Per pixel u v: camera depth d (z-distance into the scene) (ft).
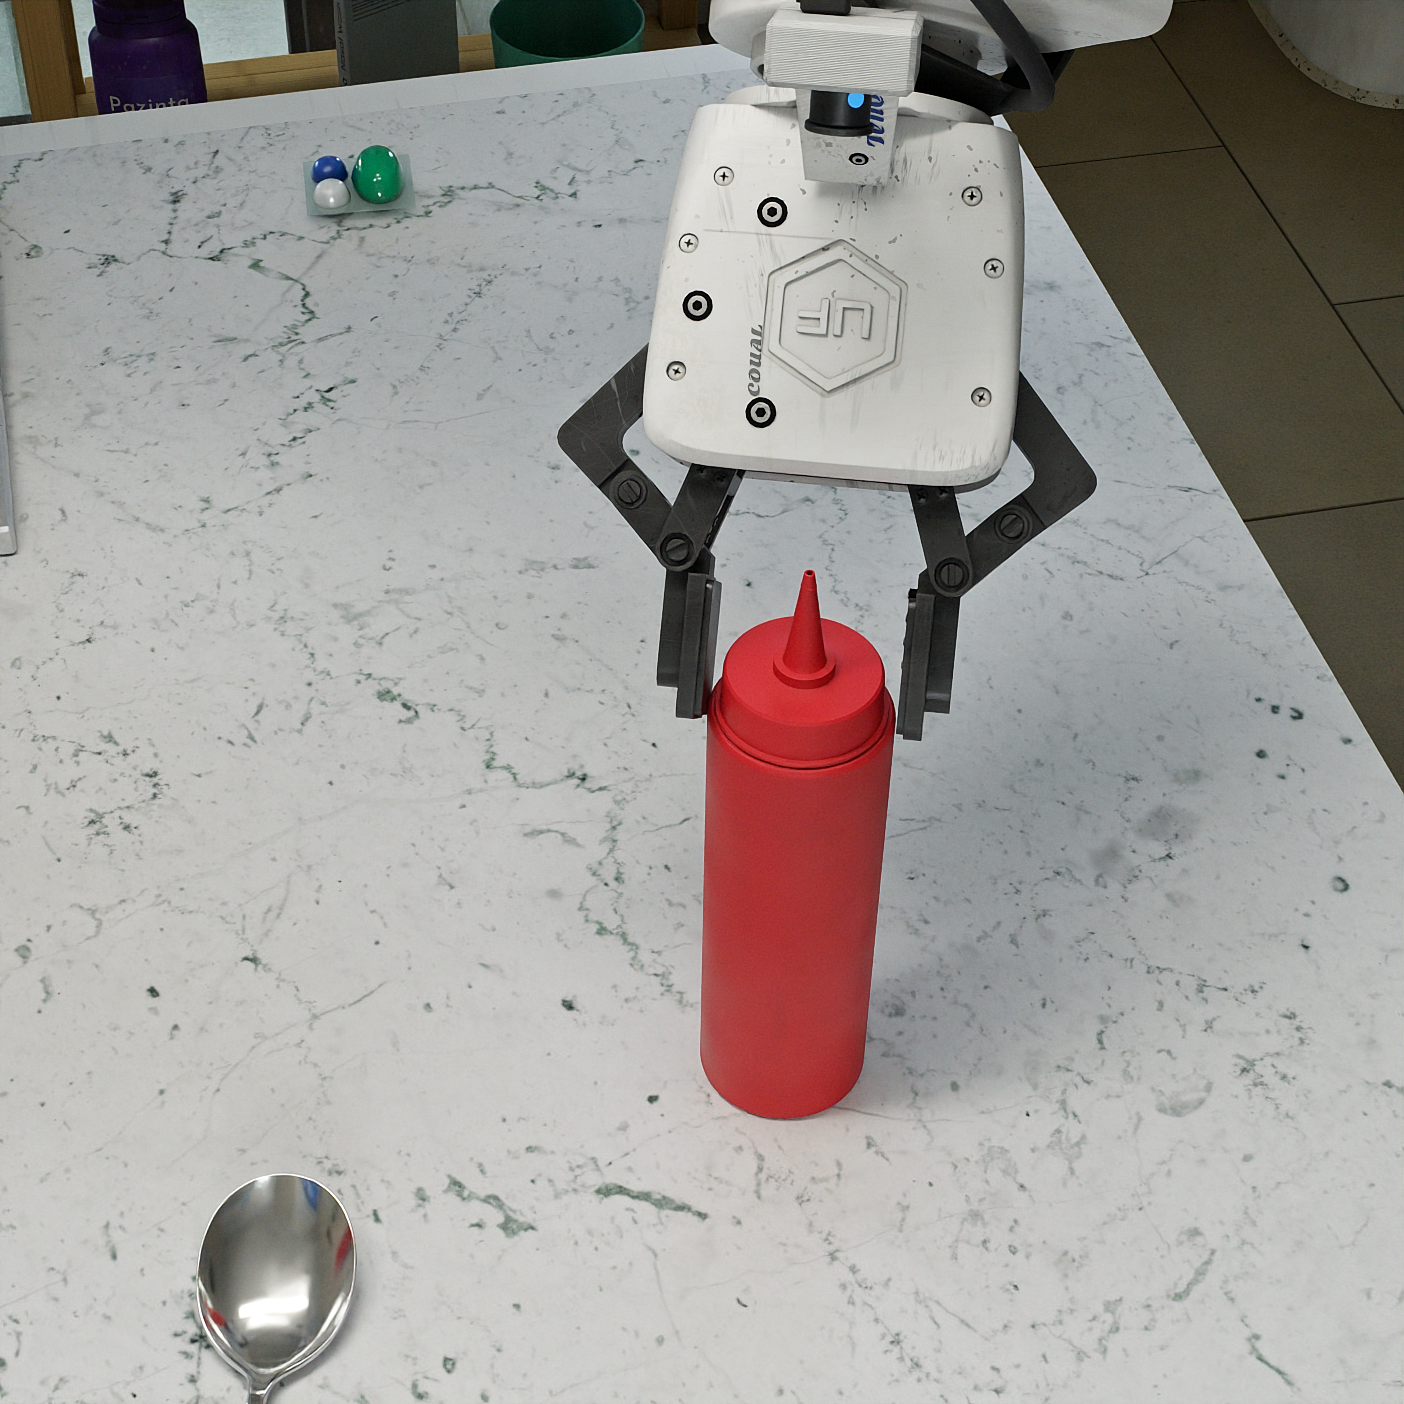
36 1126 2.816
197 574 3.440
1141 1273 2.701
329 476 3.583
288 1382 2.601
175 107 4.247
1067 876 3.085
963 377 2.415
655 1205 2.754
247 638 3.355
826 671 2.482
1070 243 3.988
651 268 3.930
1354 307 9.046
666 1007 2.941
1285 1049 2.908
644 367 2.509
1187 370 8.784
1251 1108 2.851
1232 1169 2.794
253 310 3.846
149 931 3.010
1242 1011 2.945
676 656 2.503
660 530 2.503
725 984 2.722
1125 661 3.343
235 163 4.117
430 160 4.128
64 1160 2.785
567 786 3.178
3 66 9.711
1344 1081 2.878
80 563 3.453
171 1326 2.645
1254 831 3.139
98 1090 2.851
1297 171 9.634
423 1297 2.672
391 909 3.038
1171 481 3.595
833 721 2.454
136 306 3.851
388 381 3.731
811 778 2.478
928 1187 2.774
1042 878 3.082
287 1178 2.682
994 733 3.250
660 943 3.006
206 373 3.740
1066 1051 2.903
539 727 3.248
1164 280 9.143
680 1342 2.639
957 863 3.097
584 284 3.900
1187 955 3.002
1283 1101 2.858
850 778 2.493
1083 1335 2.649
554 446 3.633
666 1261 2.706
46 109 5.619
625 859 3.096
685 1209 2.751
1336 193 9.536
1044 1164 2.796
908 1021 2.930
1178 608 3.414
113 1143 2.802
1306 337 8.922
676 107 4.243
